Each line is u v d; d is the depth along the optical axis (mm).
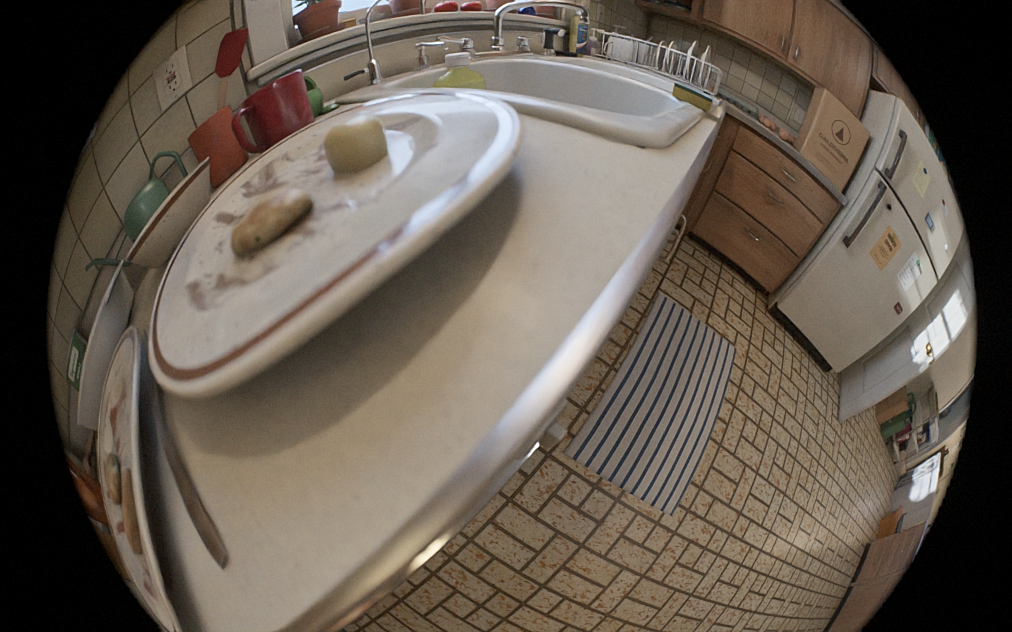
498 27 367
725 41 551
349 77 271
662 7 513
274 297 62
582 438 915
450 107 139
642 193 121
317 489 55
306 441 62
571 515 780
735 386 987
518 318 83
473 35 417
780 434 839
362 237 71
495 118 117
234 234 84
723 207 1084
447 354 78
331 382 72
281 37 131
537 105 168
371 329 81
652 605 541
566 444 909
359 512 54
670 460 853
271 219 87
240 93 159
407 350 78
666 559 649
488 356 77
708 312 1185
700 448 863
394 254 63
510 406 71
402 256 64
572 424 945
